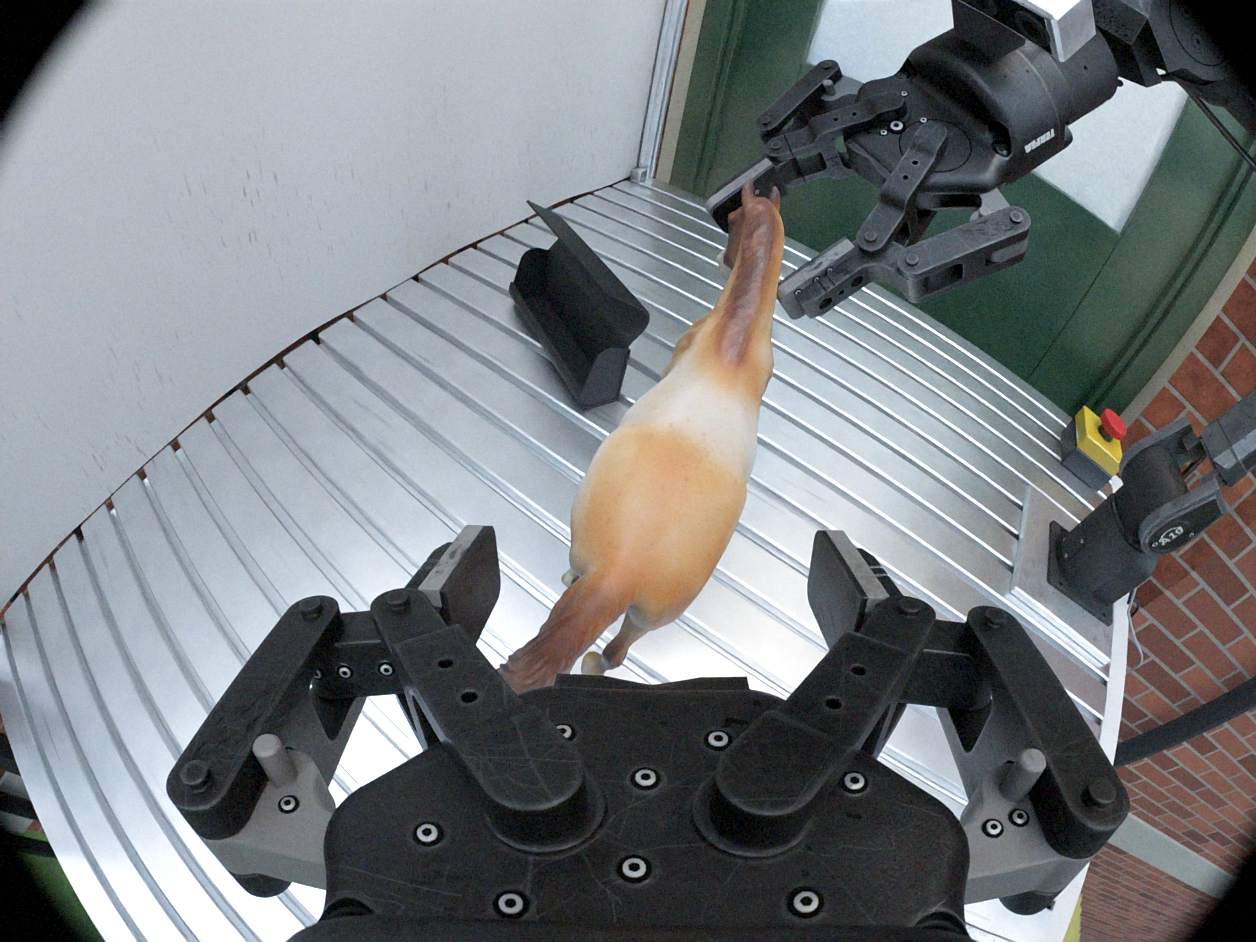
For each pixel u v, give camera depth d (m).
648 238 0.624
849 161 0.211
